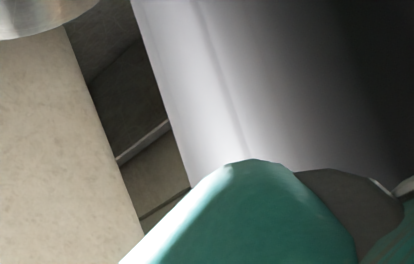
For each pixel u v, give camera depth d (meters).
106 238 0.502
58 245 0.486
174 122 0.207
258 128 0.181
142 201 0.680
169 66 0.202
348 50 0.176
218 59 0.188
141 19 0.213
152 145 0.658
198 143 0.196
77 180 0.505
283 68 0.179
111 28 0.587
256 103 0.182
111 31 0.591
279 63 0.179
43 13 0.442
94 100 0.669
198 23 0.191
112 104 0.653
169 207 0.655
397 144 0.171
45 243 0.482
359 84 0.174
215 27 0.188
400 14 0.178
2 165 0.485
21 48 0.516
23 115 0.502
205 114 0.192
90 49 0.609
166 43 0.201
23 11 0.442
